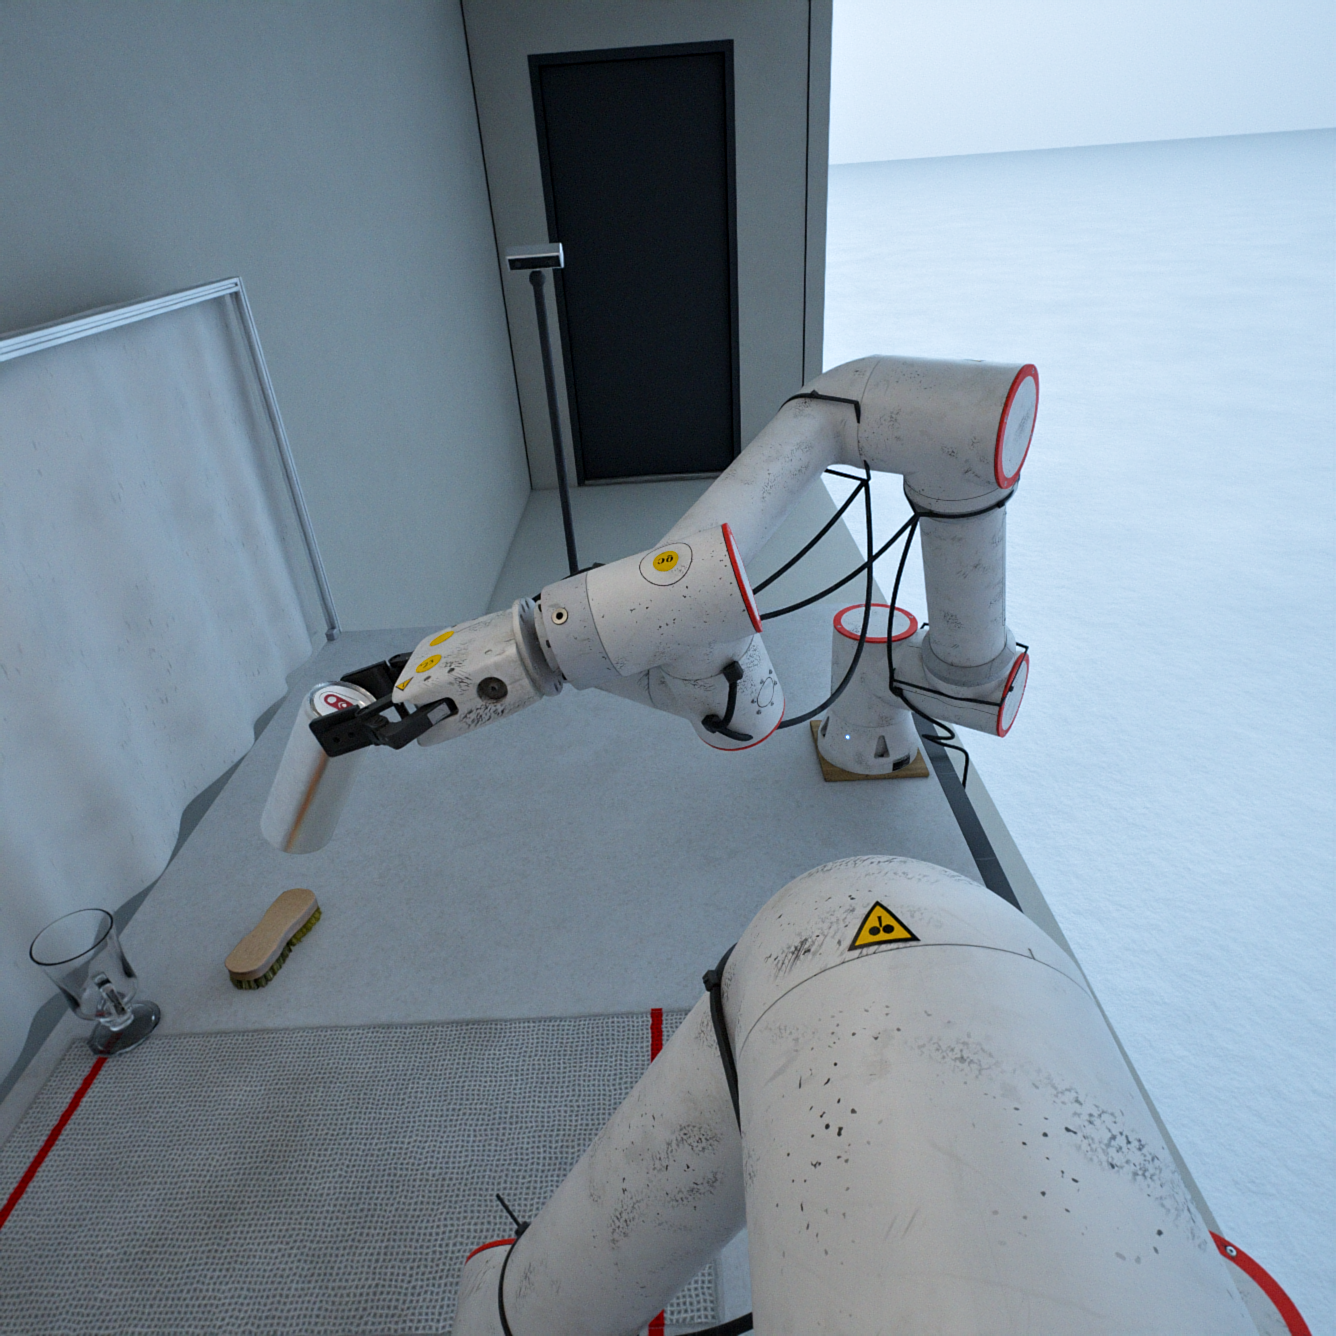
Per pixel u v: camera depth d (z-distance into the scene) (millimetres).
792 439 848
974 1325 169
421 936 1059
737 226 4483
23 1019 969
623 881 1118
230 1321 708
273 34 1976
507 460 4488
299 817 673
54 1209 796
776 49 4105
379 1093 876
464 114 3952
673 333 4783
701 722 656
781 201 4427
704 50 4105
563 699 1511
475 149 4150
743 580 571
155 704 1242
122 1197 801
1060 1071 216
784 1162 222
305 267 2076
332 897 1127
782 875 1109
